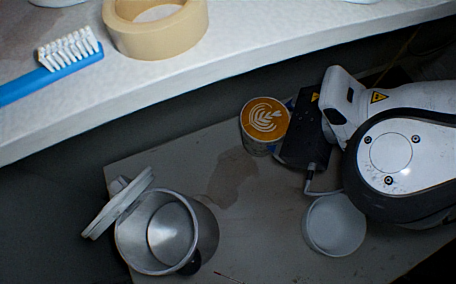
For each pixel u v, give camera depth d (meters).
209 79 0.125
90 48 0.106
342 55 0.557
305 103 0.390
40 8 0.135
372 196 0.173
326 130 0.337
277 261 0.472
